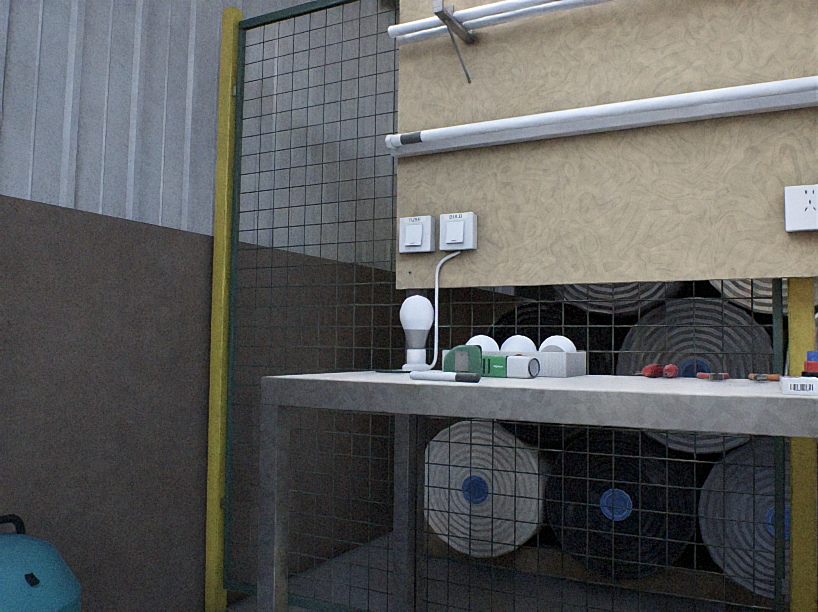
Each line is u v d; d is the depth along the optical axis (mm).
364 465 3010
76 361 1785
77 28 1940
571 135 1567
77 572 1769
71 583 1400
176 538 2068
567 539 2360
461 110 1706
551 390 1018
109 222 1883
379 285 3152
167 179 2249
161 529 2019
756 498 2098
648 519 2254
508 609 2264
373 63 3415
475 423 2549
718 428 909
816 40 1347
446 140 1684
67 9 1927
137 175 2125
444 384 1101
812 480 1403
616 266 1508
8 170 1773
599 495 2332
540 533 3200
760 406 887
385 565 2711
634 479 2281
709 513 2167
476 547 2520
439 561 2770
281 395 1248
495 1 1681
